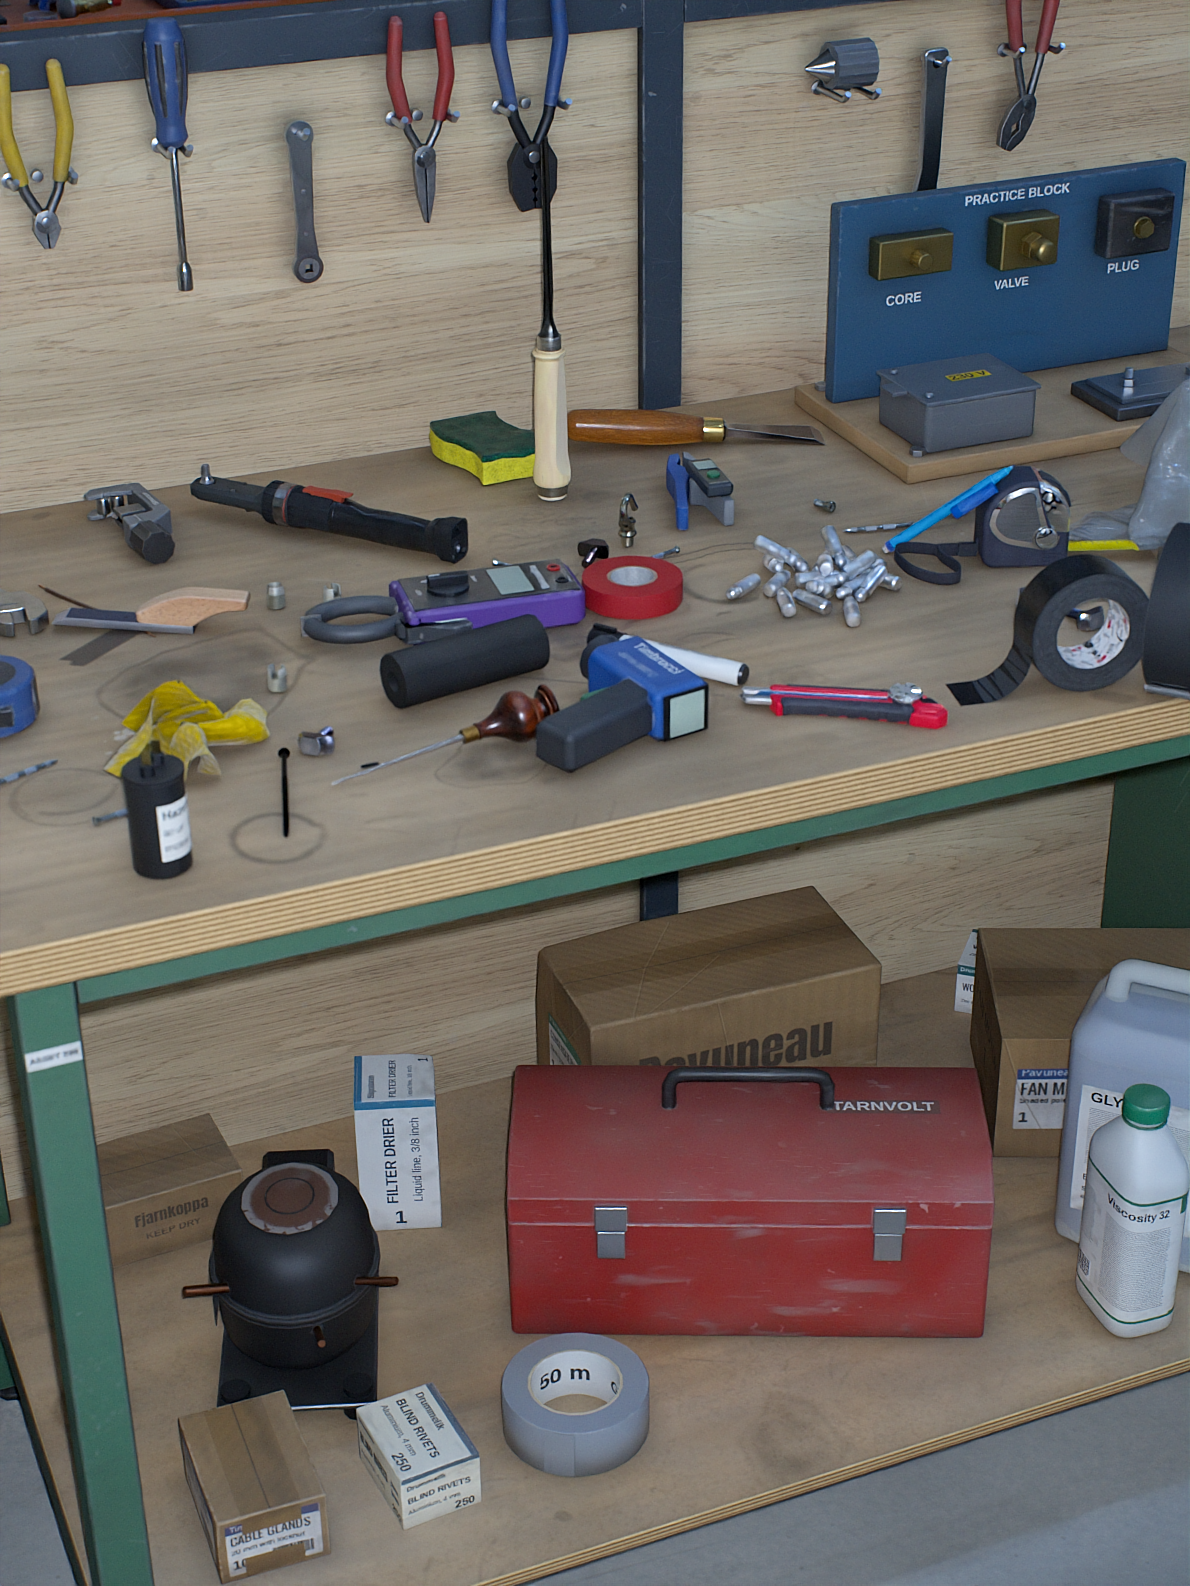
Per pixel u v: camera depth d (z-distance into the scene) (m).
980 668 1.873
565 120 2.242
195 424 2.236
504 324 2.308
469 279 2.275
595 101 2.245
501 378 2.331
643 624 1.946
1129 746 1.826
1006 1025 2.427
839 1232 2.192
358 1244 2.157
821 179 2.367
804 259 2.398
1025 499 1.999
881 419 2.260
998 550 2.021
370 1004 2.593
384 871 1.627
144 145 2.108
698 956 2.450
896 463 2.197
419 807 1.698
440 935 2.588
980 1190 2.176
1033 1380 2.199
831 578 1.991
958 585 2.002
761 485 2.189
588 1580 2.288
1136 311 2.394
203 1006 2.515
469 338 2.301
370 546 2.082
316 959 2.542
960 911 2.851
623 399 2.391
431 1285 2.317
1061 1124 2.456
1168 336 2.422
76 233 2.119
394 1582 2.004
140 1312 2.289
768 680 1.859
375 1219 2.380
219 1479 2.017
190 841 1.624
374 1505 2.077
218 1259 2.161
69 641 1.930
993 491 1.999
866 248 2.250
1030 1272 2.324
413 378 2.297
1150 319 2.405
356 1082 2.341
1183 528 1.799
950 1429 2.147
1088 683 1.835
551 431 2.126
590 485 2.193
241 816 1.690
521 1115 2.242
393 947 2.572
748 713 1.813
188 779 1.736
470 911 1.709
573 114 2.242
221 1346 2.248
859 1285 2.220
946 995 2.725
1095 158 2.473
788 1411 2.168
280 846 1.655
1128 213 2.312
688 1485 2.093
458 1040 2.658
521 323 2.314
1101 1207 2.215
